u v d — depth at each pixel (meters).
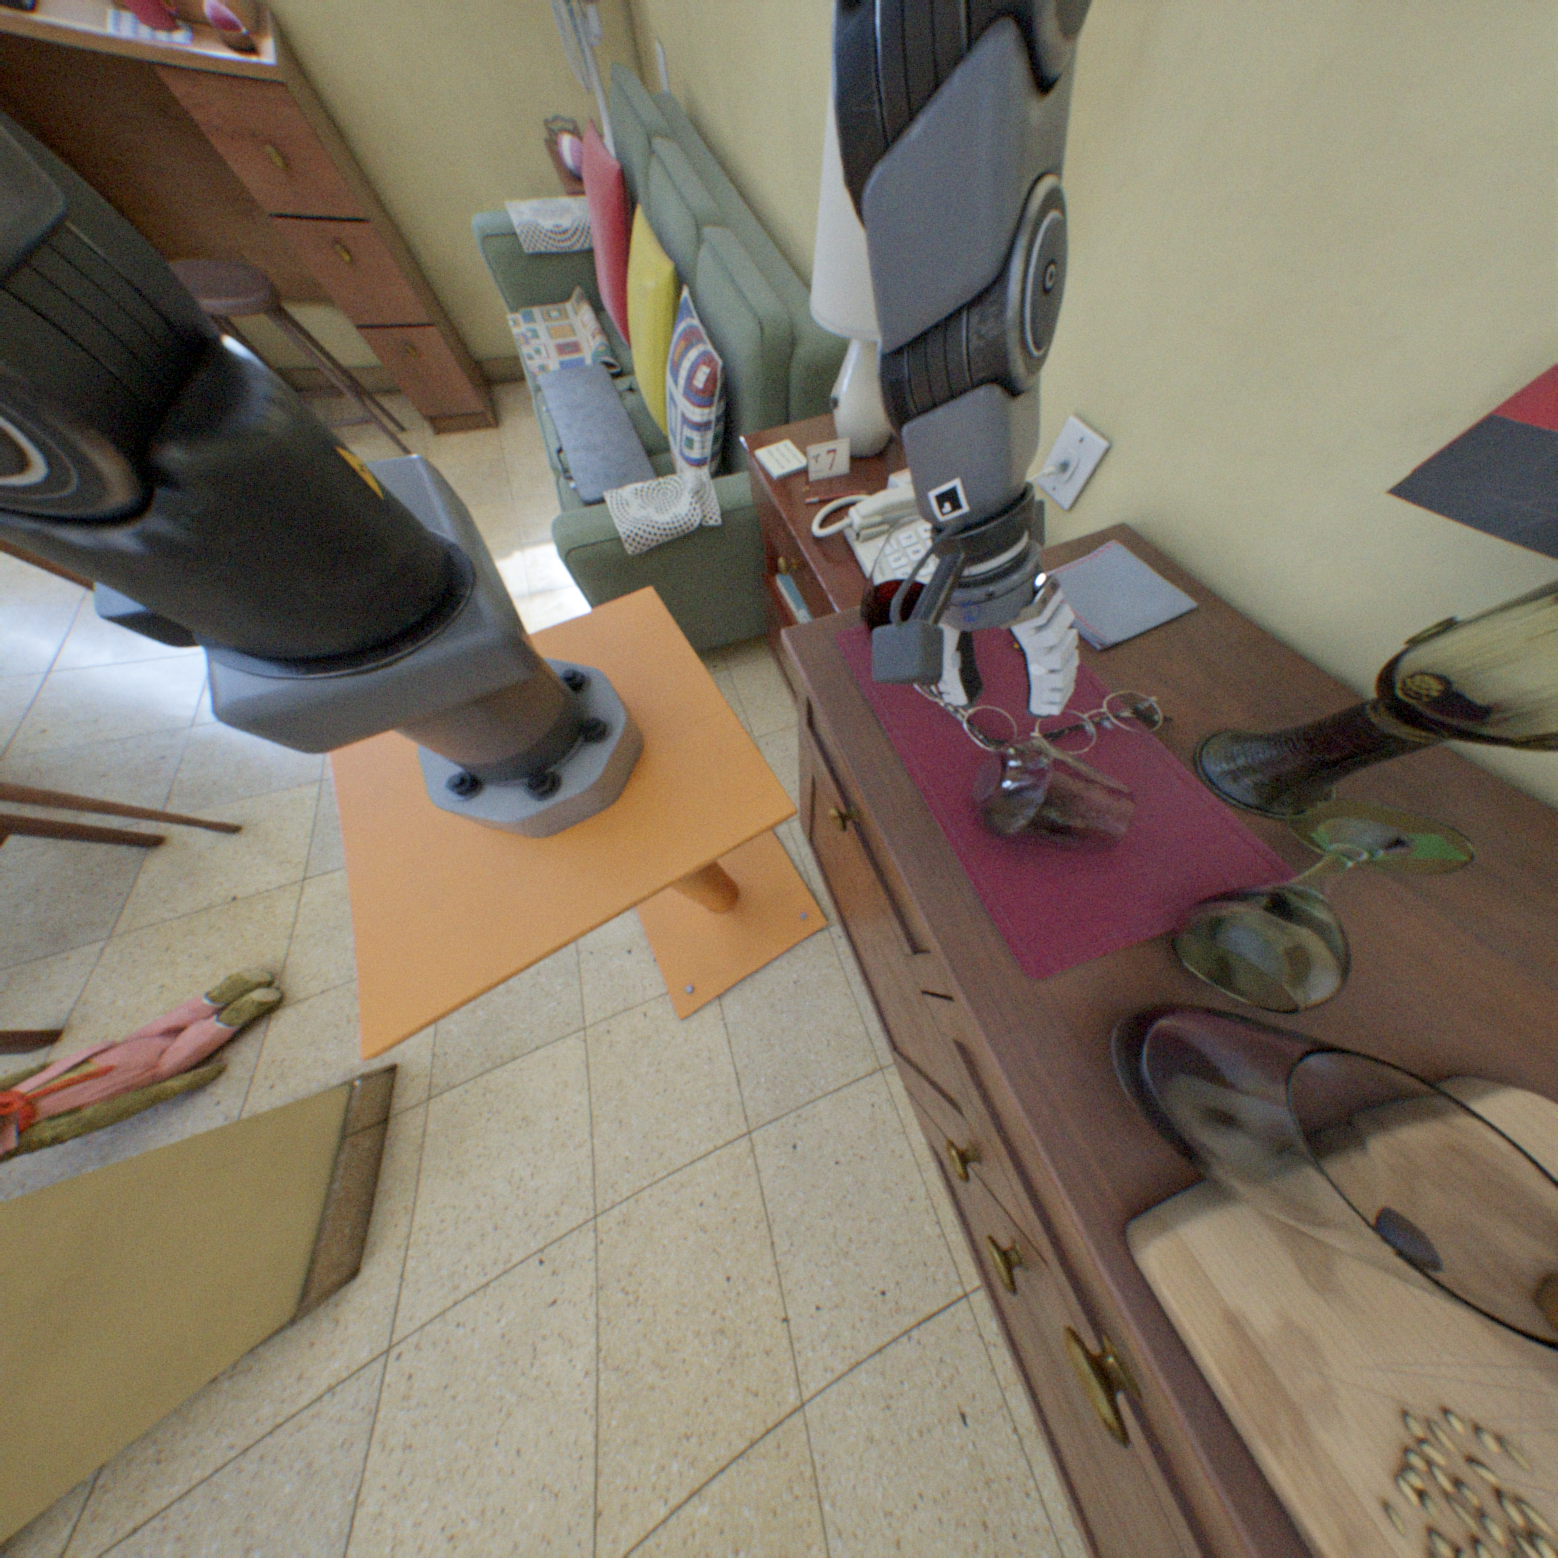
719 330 1.079
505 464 2.168
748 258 1.059
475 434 2.273
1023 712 0.442
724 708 0.418
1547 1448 0.250
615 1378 0.855
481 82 1.934
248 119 1.659
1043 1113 0.302
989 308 0.148
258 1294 0.824
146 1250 0.739
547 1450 0.836
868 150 0.145
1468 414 0.379
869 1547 0.792
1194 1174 0.291
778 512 0.802
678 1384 0.849
